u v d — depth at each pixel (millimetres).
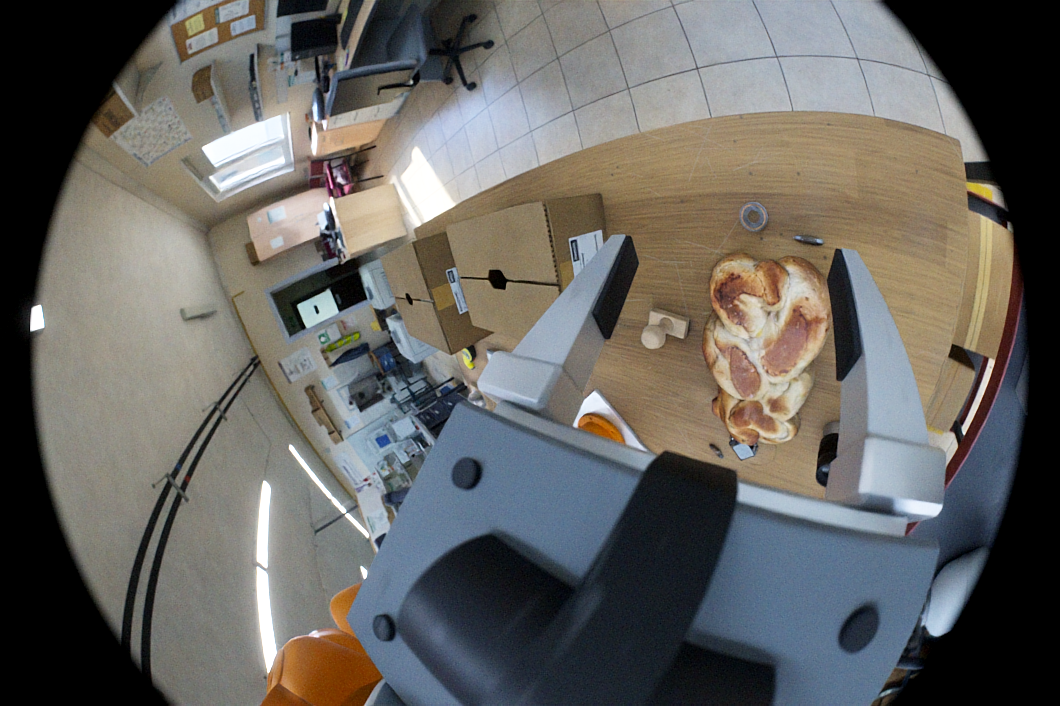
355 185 3828
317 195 3450
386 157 2635
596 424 566
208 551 818
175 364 1297
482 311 510
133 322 757
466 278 502
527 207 310
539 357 70
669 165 262
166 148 631
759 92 482
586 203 333
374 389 5104
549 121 1130
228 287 3052
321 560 2316
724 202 239
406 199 2701
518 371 68
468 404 61
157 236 1110
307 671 50
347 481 5084
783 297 188
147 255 954
